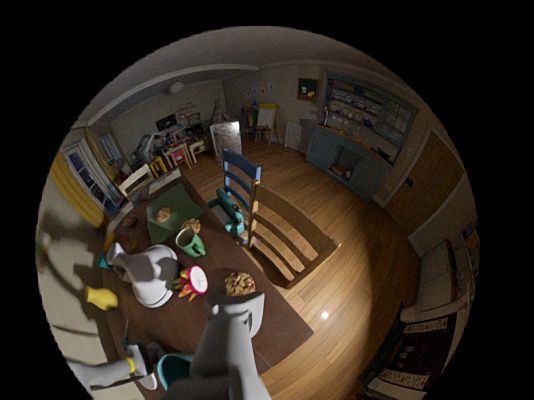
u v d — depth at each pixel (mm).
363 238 1344
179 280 333
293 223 416
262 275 424
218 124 1363
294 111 1674
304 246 1306
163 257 391
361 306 977
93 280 453
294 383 690
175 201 611
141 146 2026
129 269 268
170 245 484
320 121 1500
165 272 369
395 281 1039
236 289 388
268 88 1422
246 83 1501
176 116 2082
